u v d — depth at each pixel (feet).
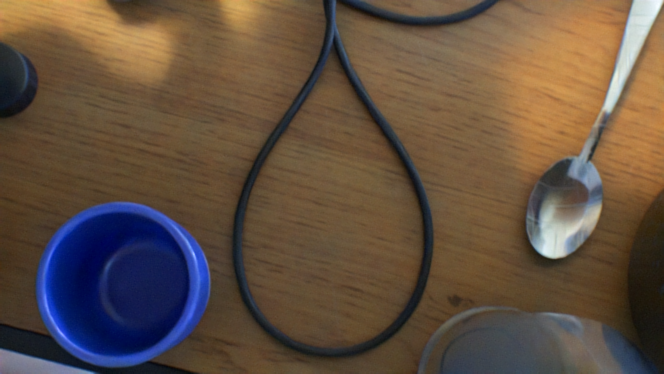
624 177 1.705
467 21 1.745
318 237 1.690
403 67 1.733
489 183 1.703
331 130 1.716
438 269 1.682
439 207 1.697
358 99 1.724
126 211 1.458
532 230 1.669
